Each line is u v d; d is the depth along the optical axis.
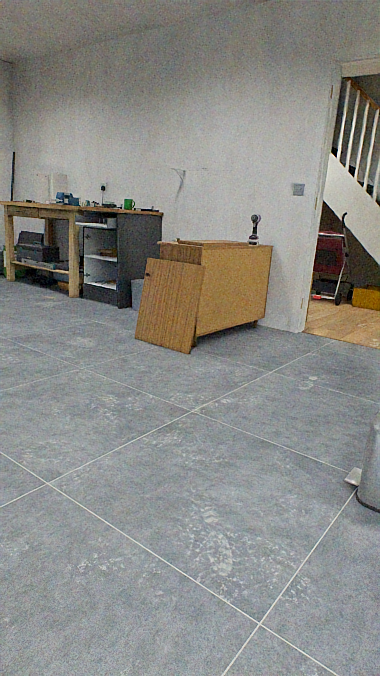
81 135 4.888
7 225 4.981
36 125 5.322
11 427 1.816
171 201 4.296
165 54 4.048
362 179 5.465
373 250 4.762
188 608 1.040
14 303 4.053
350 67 4.343
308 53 3.291
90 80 4.664
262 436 1.896
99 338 3.154
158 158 4.301
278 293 3.778
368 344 3.531
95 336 3.196
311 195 3.447
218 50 3.724
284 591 1.108
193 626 0.995
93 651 0.922
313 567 1.192
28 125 5.413
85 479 1.505
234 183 3.850
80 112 4.836
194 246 2.892
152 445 1.757
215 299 3.128
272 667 0.917
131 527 1.292
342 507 1.457
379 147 5.318
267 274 3.676
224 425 1.971
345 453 1.805
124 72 4.371
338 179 4.854
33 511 1.329
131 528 1.288
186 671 0.896
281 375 2.668
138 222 4.149
